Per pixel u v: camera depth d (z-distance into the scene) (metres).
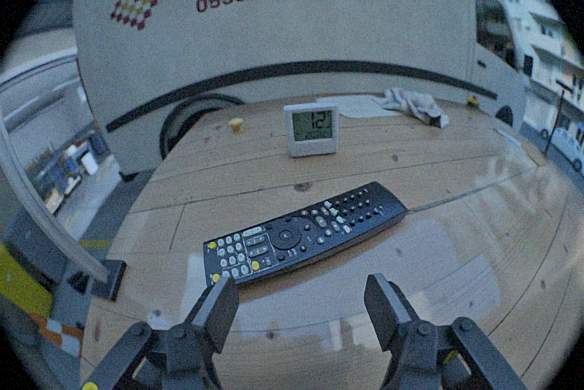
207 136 0.462
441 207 0.192
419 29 0.704
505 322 0.061
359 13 0.685
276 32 0.764
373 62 0.898
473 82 0.909
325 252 0.149
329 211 0.178
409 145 0.319
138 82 0.774
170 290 0.148
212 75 0.882
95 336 0.081
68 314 0.465
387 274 0.145
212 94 0.946
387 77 0.974
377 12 0.667
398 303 0.059
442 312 0.103
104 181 2.167
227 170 0.308
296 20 0.722
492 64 0.725
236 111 0.629
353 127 0.398
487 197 0.187
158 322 0.119
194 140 0.457
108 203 1.606
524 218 0.133
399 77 0.969
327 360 0.098
